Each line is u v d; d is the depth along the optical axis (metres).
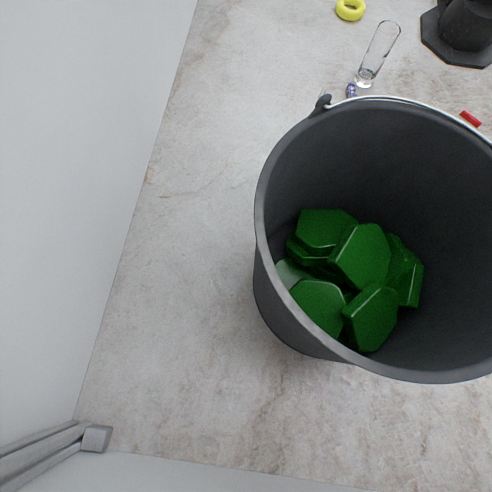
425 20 0.818
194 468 0.436
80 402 0.477
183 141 0.650
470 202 0.402
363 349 0.454
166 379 0.497
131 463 0.418
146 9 0.495
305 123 0.352
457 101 0.744
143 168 0.600
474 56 0.785
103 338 0.510
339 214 0.529
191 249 0.572
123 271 0.550
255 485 0.409
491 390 0.528
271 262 0.295
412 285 0.468
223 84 0.709
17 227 0.289
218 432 0.477
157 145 0.642
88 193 0.408
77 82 0.345
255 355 0.519
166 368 0.502
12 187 0.275
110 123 0.436
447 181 0.416
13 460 0.293
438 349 0.364
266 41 0.765
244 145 0.657
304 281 0.464
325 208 0.576
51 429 0.401
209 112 0.680
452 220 0.434
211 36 0.757
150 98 0.575
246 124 0.676
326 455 0.478
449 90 0.754
